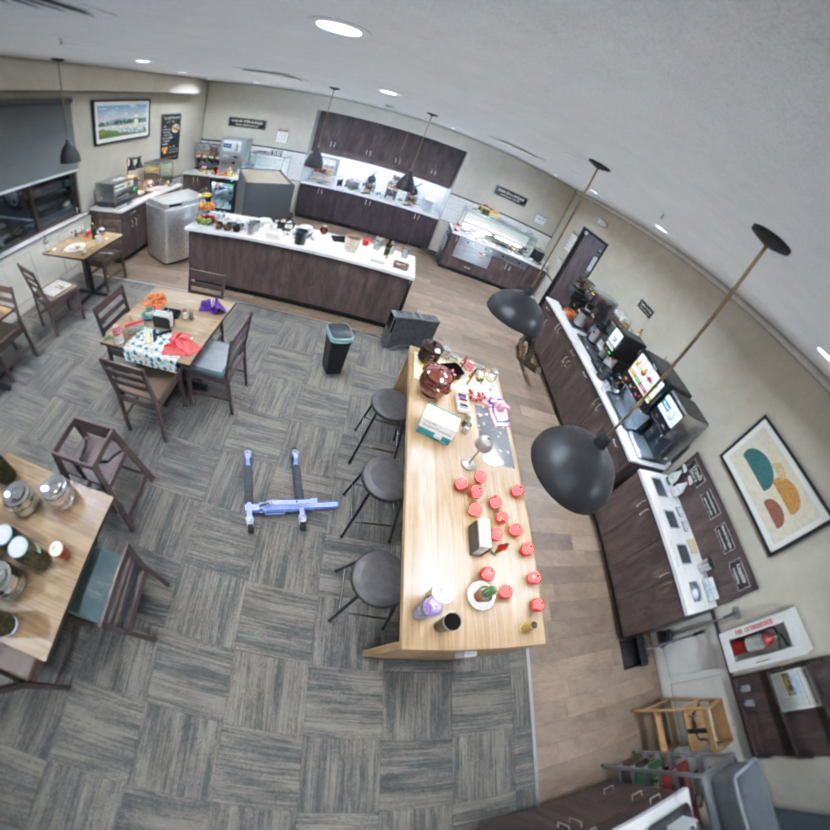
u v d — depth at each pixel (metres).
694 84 0.232
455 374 2.711
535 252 6.584
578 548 3.096
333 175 6.018
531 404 4.485
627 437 3.200
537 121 1.039
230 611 1.811
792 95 0.142
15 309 1.845
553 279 6.347
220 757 1.153
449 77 0.858
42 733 0.802
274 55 1.099
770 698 1.230
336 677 1.755
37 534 1.023
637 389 3.162
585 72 0.380
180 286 3.788
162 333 2.183
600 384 3.770
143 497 2.048
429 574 1.577
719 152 0.352
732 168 0.368
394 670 1.899
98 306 2.018
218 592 1.863
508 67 0.535
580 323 4.655
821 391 1.552
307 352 3.726
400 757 1.467
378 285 4.022
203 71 2.291
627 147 0.704
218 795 0.996
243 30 0.664
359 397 3.529
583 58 0.332
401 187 3.334
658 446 2.983
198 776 1.029
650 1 0.150
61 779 0.711
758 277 0.991
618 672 2.207
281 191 4.348
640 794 1.105
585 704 1.954
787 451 1.764
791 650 1.188
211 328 2.432
